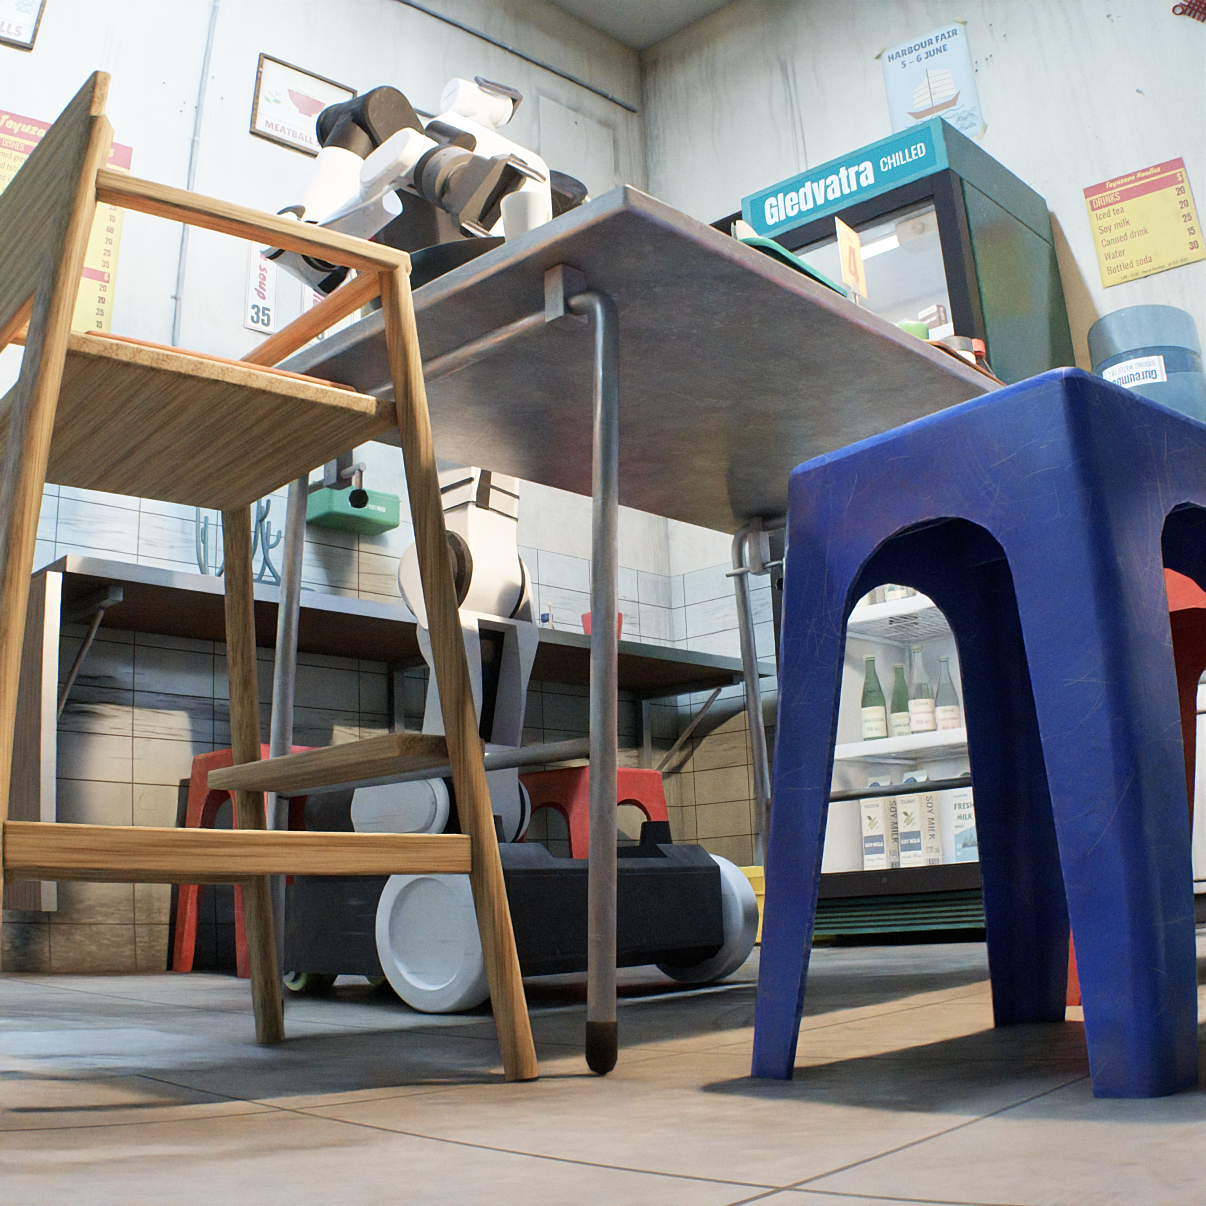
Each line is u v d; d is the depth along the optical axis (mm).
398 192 2116
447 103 2187
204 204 965
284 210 1959
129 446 1077
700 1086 909
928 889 2730
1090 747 767
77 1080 931
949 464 895
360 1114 818
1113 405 843
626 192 1084
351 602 2705
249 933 1261
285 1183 597
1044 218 3260
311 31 3401
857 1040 1126
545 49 4117
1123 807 742
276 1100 874
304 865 899
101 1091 881
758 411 1576
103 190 909
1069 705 785
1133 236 3144
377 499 3190
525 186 2161
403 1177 618
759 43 4102
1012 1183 529
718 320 1315
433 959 1623
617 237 1133
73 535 2710
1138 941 717
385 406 1064
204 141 3097
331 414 1040
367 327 1310
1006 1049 975
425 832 1931
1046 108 3349
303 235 1024
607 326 1134
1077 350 3241
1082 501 802
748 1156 646
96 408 987
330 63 3436
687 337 1355
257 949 1260
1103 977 729
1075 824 766
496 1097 891
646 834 1988
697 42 4299
